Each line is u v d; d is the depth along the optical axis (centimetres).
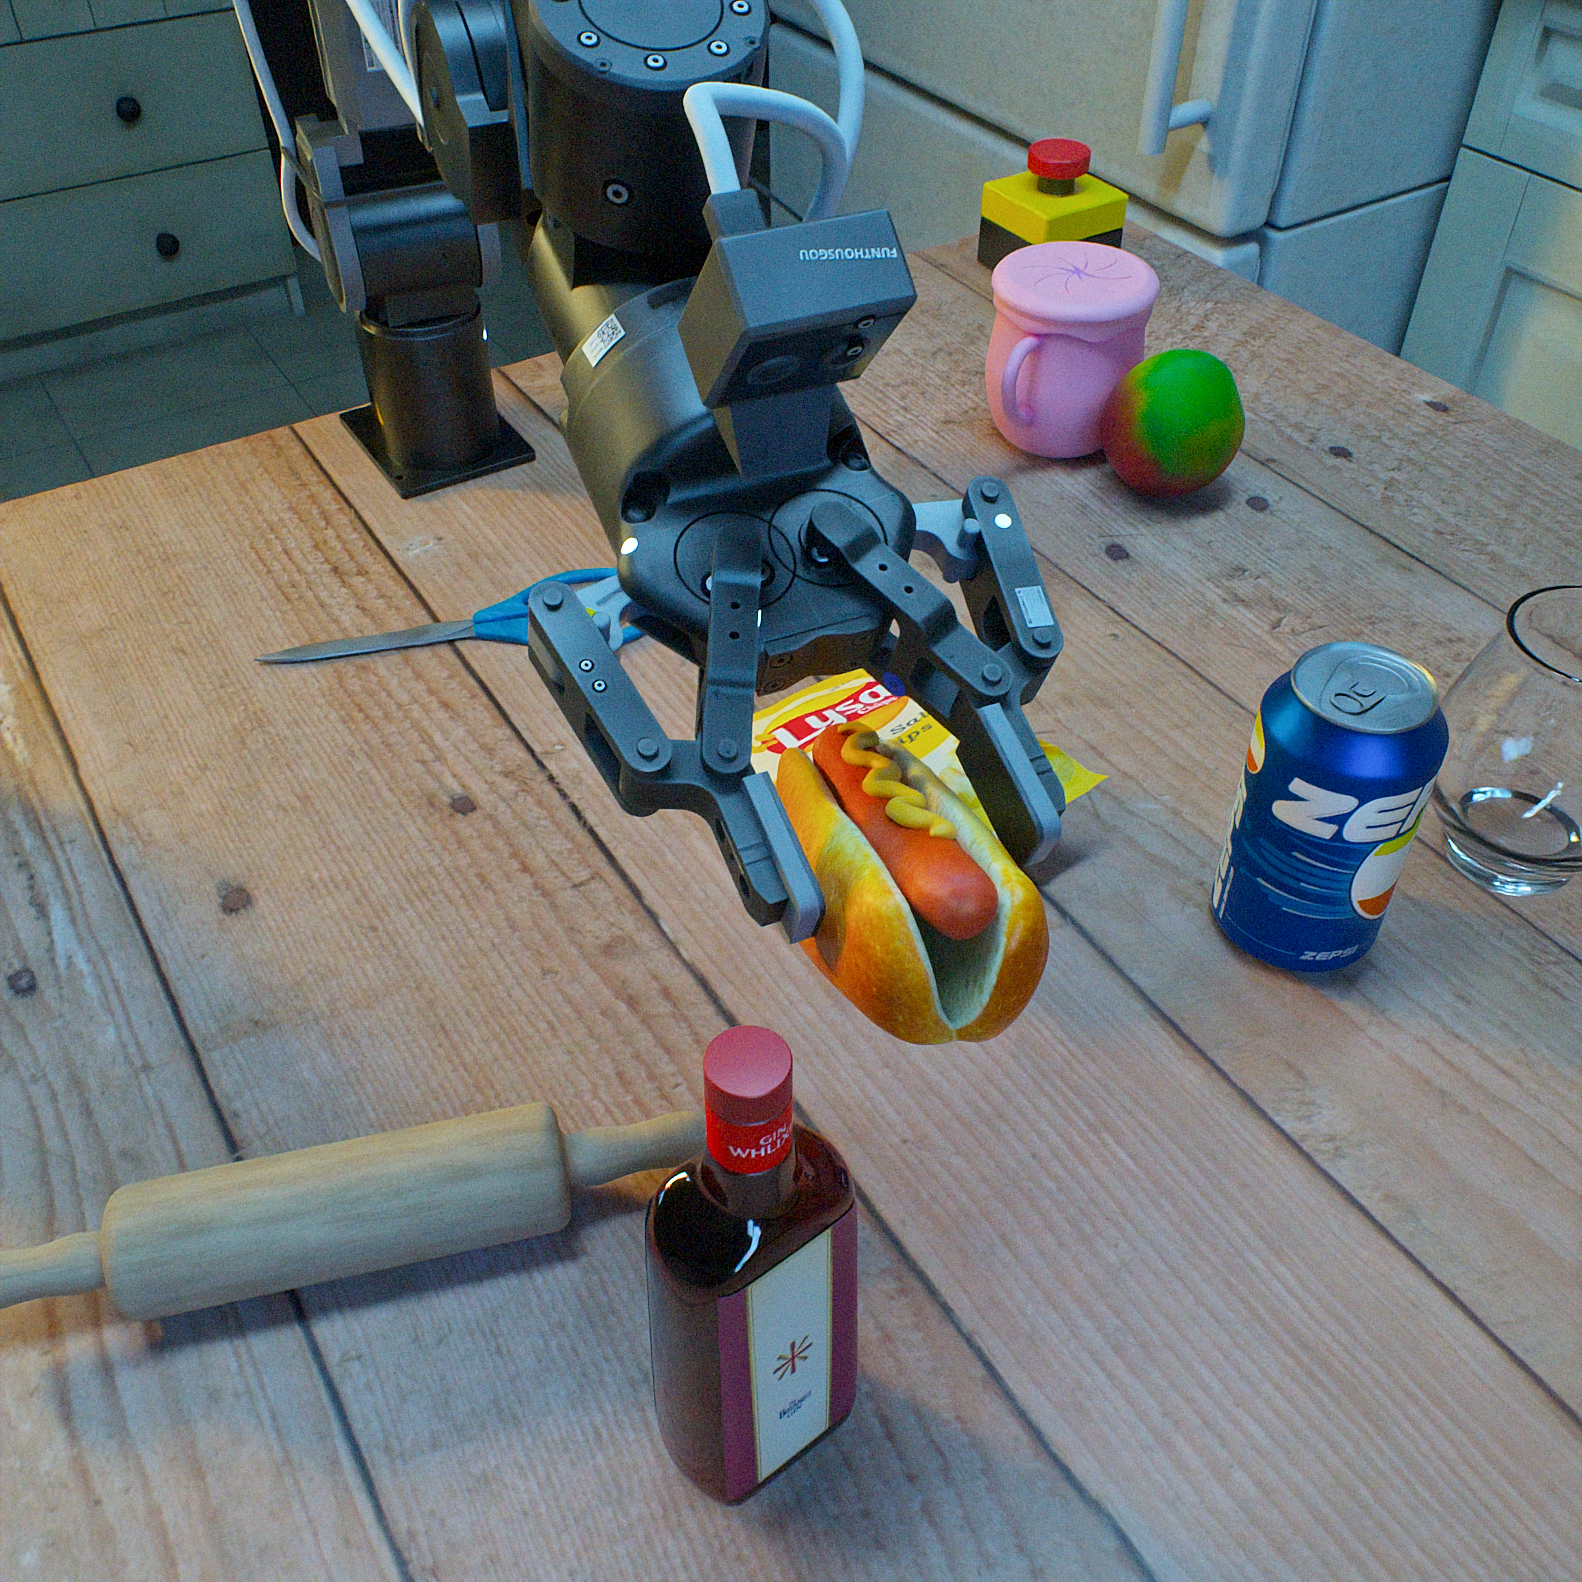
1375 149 125.6
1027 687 40.2
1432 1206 51.6
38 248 232.1
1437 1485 44.9
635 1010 57.9
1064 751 68.5
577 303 42.5
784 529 40.5
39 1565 43.5
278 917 61.5
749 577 38.7
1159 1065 55.9
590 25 37.1
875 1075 55.6
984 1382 47.2
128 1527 44.3
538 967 59.5
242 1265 46.9
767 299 32.8
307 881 62.9
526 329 257.4
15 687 72.2
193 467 86.6
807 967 59.4
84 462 226.8
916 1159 53.0
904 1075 55.6
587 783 67.2
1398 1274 49.8
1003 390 80.2
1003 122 139.7
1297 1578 43.1
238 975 59.3
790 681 40.5
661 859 63.7
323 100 268.2
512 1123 49.3
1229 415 78.5
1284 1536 43.9
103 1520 44.4
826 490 41.3
